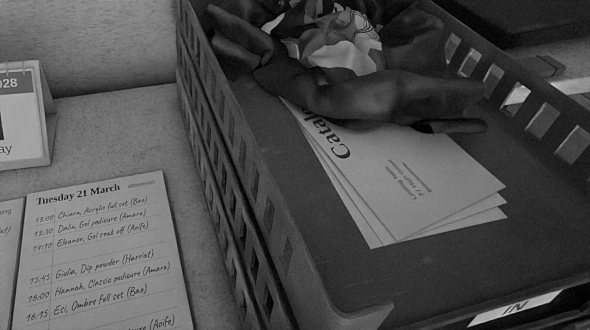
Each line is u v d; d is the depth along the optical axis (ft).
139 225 1.347
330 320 0.650
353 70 1.206
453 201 1.003
